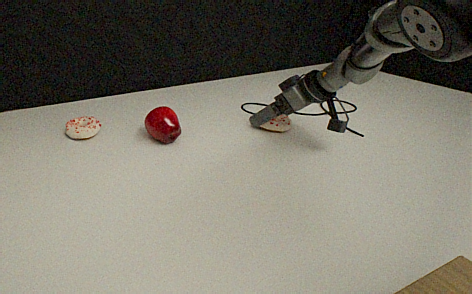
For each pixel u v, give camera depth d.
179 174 0.517
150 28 0.846
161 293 0.321
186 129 0.673
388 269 0.343
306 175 0.509
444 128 0.658
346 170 0.520
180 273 0.342
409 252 0.363
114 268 0.349
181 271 0.344
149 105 0.806
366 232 0.393
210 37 0.933
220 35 0.939
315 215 0.423
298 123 0.692
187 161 0.554
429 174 0.506
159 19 0.845
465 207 0.432
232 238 0.387
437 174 0.506
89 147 0.606
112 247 0.377
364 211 0.428
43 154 0.584
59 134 0.660
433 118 0.705
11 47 0.727
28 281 0.336
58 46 0.766
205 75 0.989
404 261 0.352
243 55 1.013
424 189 0.470
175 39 0.886
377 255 0.360
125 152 0.586
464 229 0.395
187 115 0.743
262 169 0.527
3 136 0.656
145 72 0.899
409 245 0.373
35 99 0.801
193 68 0.952
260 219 0.417
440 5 0.214
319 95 0.548
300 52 1.112
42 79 0.790
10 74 0.754
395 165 0.532
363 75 0.494
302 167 0.530
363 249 0.368
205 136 0.641
